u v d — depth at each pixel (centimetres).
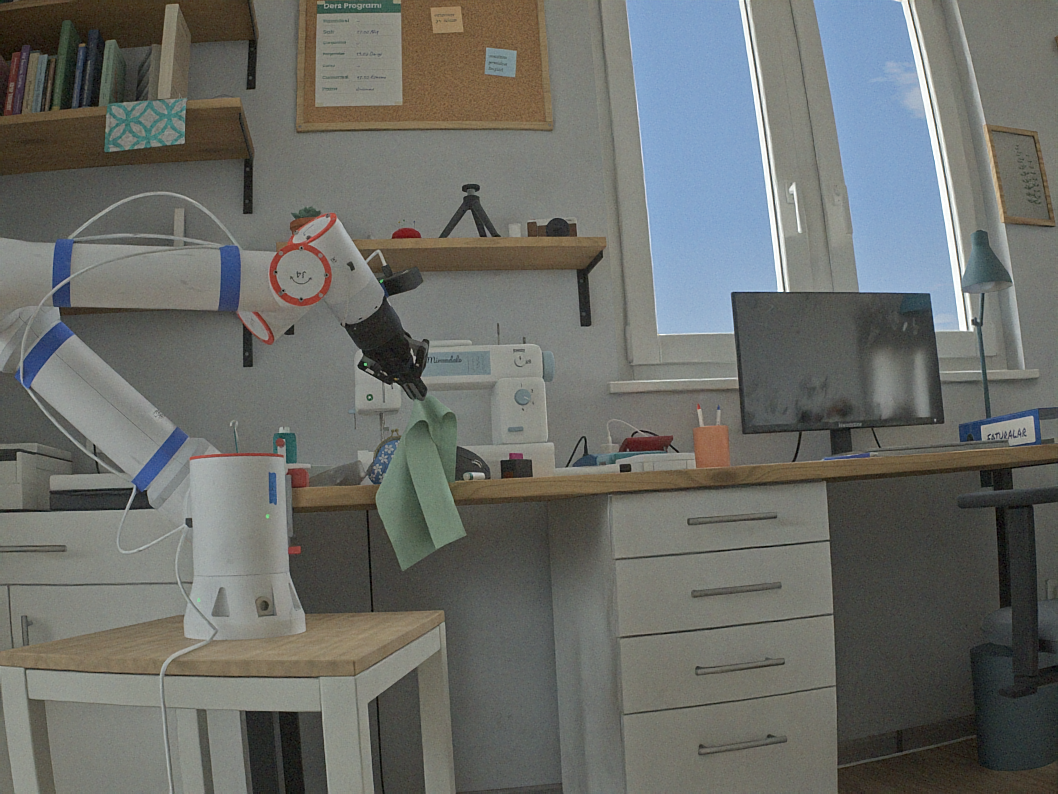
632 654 156.0
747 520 157.9
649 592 157.7
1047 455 169.0
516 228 210.0
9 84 188.1
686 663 157.2
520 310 224.0
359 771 85.3
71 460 203.2
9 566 154.5
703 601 159.0
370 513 212.9
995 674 195.9
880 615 229.6
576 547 185.2
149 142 183.7
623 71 242.8
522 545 217.5
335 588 209.6
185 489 118.7
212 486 107.9
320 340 215.7
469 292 222.6
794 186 241.1
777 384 212.6
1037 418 174.9
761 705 158.4
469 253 208.2
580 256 215.8
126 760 153.8
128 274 107.0
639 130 241.4
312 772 203.5
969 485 238.2
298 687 87.0
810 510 164.0
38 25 196.9
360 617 126.7
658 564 158.5
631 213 238.0
